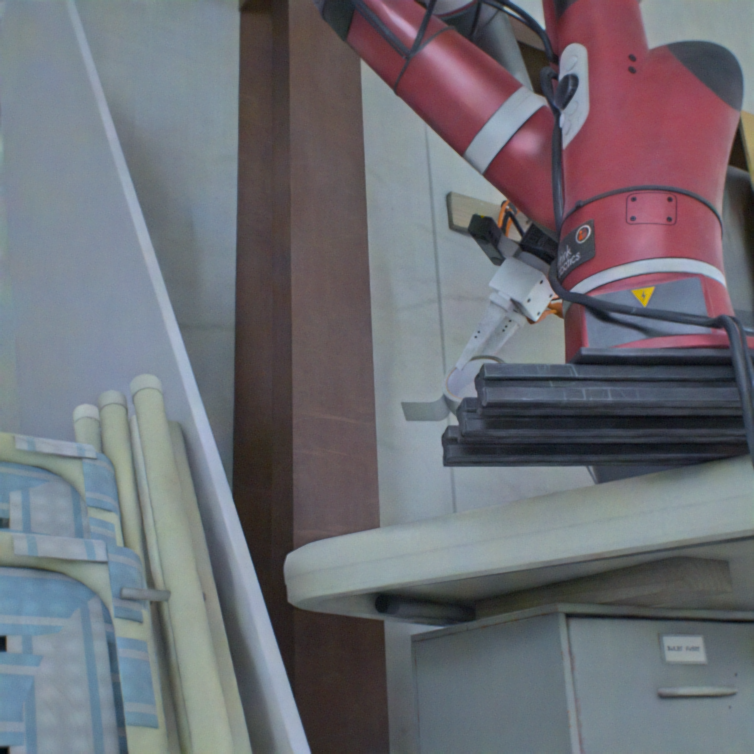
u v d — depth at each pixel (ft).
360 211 5.435
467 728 4.086
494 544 3.058
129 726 1.682
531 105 3.382
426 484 6.182
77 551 1.885
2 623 1.752
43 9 4.235
